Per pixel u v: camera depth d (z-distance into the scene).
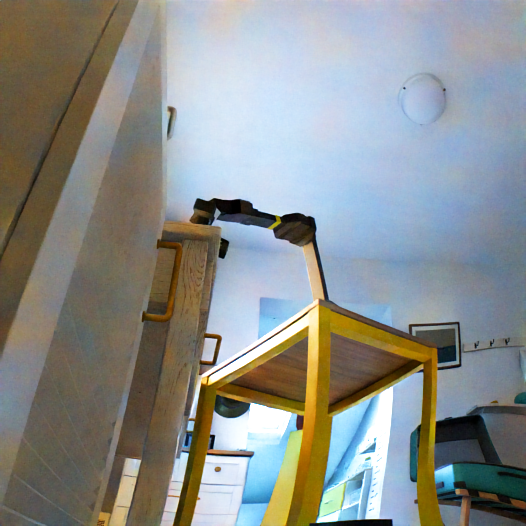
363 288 3.256
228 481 2.022
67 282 0.291
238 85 2.689
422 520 0.708
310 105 2.670
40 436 0.269
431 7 2.031
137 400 1.135
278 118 2.780
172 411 0.657
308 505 0.653
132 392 1.102
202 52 2.596
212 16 2.438
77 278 0.311
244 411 2.709
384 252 3.349
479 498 1.663
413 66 2.317
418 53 2.252
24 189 0.267
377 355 1.079
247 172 3.104
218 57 2.597
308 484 0.685
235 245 3.598
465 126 2.449
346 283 3.306
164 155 0.748
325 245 3.418
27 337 0.230
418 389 2.584
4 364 0.202
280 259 3.513
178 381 0.691
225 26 2.461
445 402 2.431
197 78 2.715
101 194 0.355
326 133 2.773
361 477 2.620
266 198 3.222
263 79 2.628
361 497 2.290
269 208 3.278
